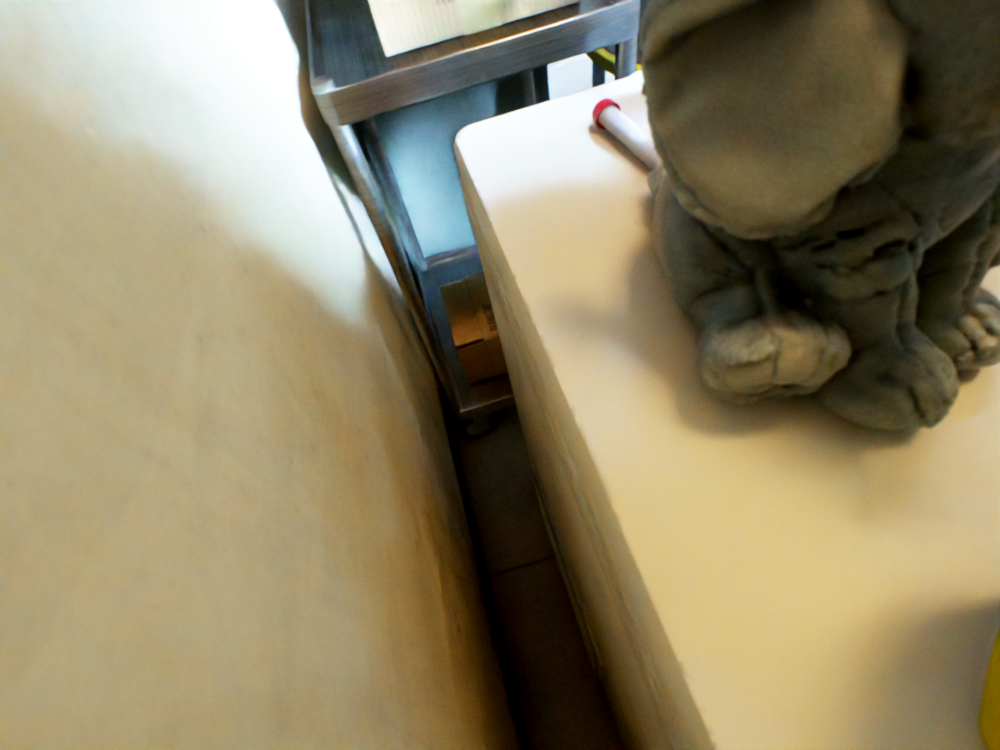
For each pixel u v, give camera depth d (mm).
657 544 229
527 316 333
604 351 297
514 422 1242
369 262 768
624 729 645
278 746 190
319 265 468
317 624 250
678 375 279
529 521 1090
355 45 675
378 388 556
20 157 154
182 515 177
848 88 159
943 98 149
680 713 212
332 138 784
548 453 483
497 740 607
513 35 554
